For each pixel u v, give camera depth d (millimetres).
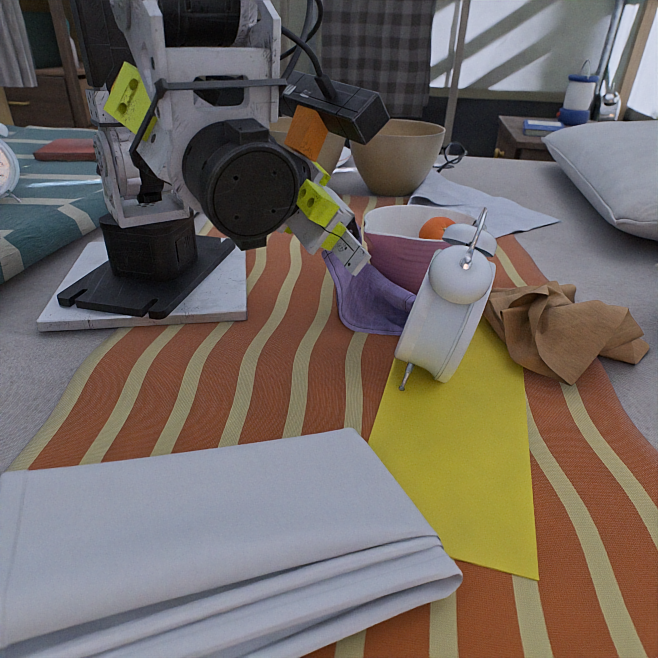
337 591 255
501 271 679
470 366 486
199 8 296
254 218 309
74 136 1339
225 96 2713
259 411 425
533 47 2370
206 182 281
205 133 304
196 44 320
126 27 296
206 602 240
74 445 385
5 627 203
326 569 263
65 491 266
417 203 913
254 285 625
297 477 316
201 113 303
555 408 438
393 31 2198
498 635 274
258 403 434
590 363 452
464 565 309
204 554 244
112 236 555
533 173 1141
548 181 1085
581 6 2258
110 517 260
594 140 932
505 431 409
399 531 285
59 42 2185
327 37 2259
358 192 983
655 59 1859
